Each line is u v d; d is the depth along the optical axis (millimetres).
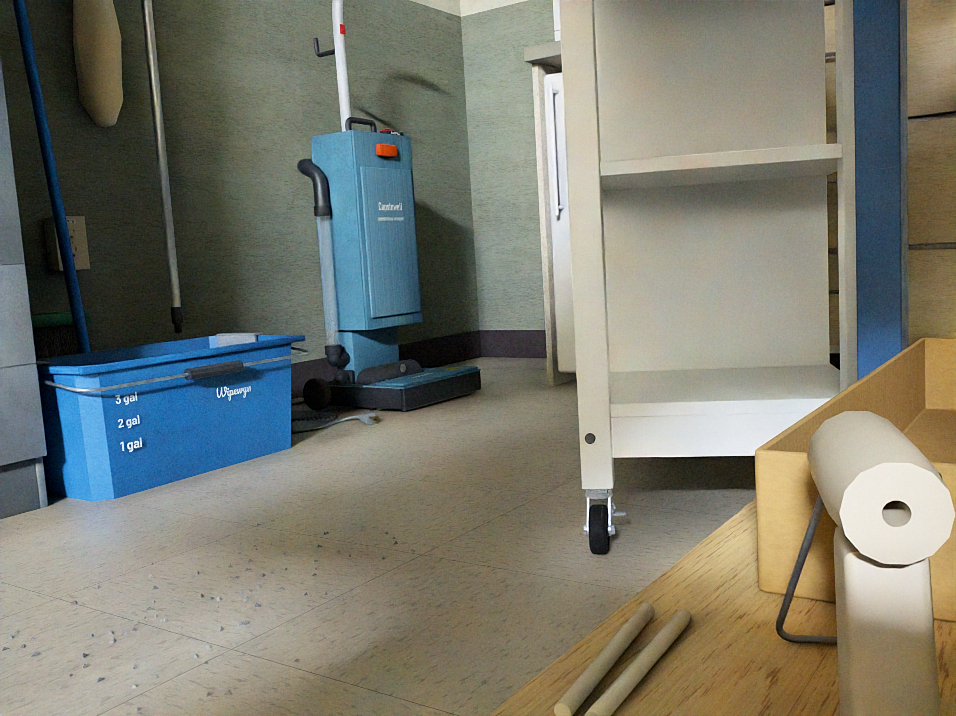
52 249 1938
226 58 2346
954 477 380
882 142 832
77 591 1076
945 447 685
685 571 468
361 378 2341
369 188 2275
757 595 431
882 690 280
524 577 1035
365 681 801
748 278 1307
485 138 3210
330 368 2678
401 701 760
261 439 1788
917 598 282
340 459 1721
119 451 1518
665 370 1344
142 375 1545
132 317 2129
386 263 2334
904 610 282
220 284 2342
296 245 2562
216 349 1666
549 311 2483
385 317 2345
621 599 953
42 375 1518
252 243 2428
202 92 2285
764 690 340
